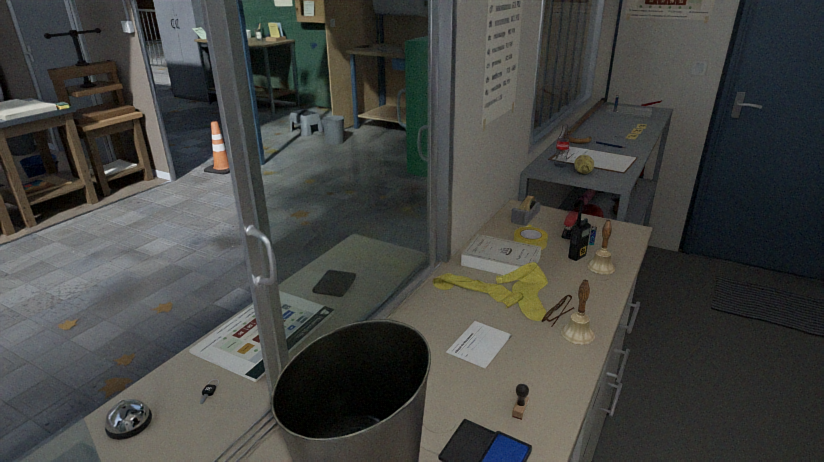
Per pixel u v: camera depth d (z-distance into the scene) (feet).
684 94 10.401
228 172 16.372
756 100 9.905
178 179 15.956
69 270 11.209
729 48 9.907
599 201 9.667
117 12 14.057
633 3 10.212
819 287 10.361
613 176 6.800
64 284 10.714
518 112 6.391
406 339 2.877
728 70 9.884
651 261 11.316
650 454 6.875
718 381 8.061
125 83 15.103
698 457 6.827
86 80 14.262
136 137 15.237
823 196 9.983
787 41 9.332
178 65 24.958
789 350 8.690
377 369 2.998
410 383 2.919
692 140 10.656
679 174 11.033
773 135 9.992
